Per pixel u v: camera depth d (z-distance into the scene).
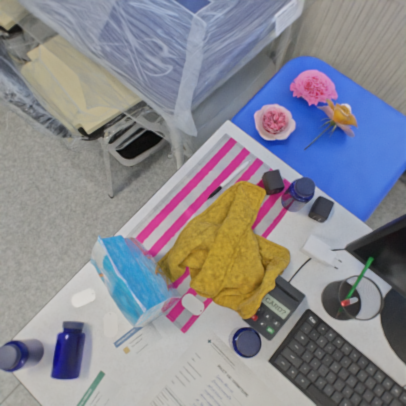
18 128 1.762
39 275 1.535
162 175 1.696
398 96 1.219
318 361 0.672
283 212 0.786
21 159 1.709
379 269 0.628
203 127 1.270
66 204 1.640
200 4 1.066
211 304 0.722
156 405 0.662
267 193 0.784
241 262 0.704
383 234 0.538
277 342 0.701
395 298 0.723
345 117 0.860
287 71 0.994
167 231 0.768
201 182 0.806
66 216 1.622
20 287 1.518
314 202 0.778
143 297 0.514
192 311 0.714
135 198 1.656
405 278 0.589
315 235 0.772
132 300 0.510
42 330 0.700
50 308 0.713
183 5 1.063
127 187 1.673
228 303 0.706
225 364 0.686
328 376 0.665
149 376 0.677
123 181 1.682
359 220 0.785
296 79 0.934
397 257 0.558
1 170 1.689
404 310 0.713
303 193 0.692
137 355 0.688
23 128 1.763
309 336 0.686
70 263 1.554
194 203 0.789
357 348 0.681
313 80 0.919
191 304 0.719
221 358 0.689
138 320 0.529
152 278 0.565
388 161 0.907
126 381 0.674
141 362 0.685
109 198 1.654
